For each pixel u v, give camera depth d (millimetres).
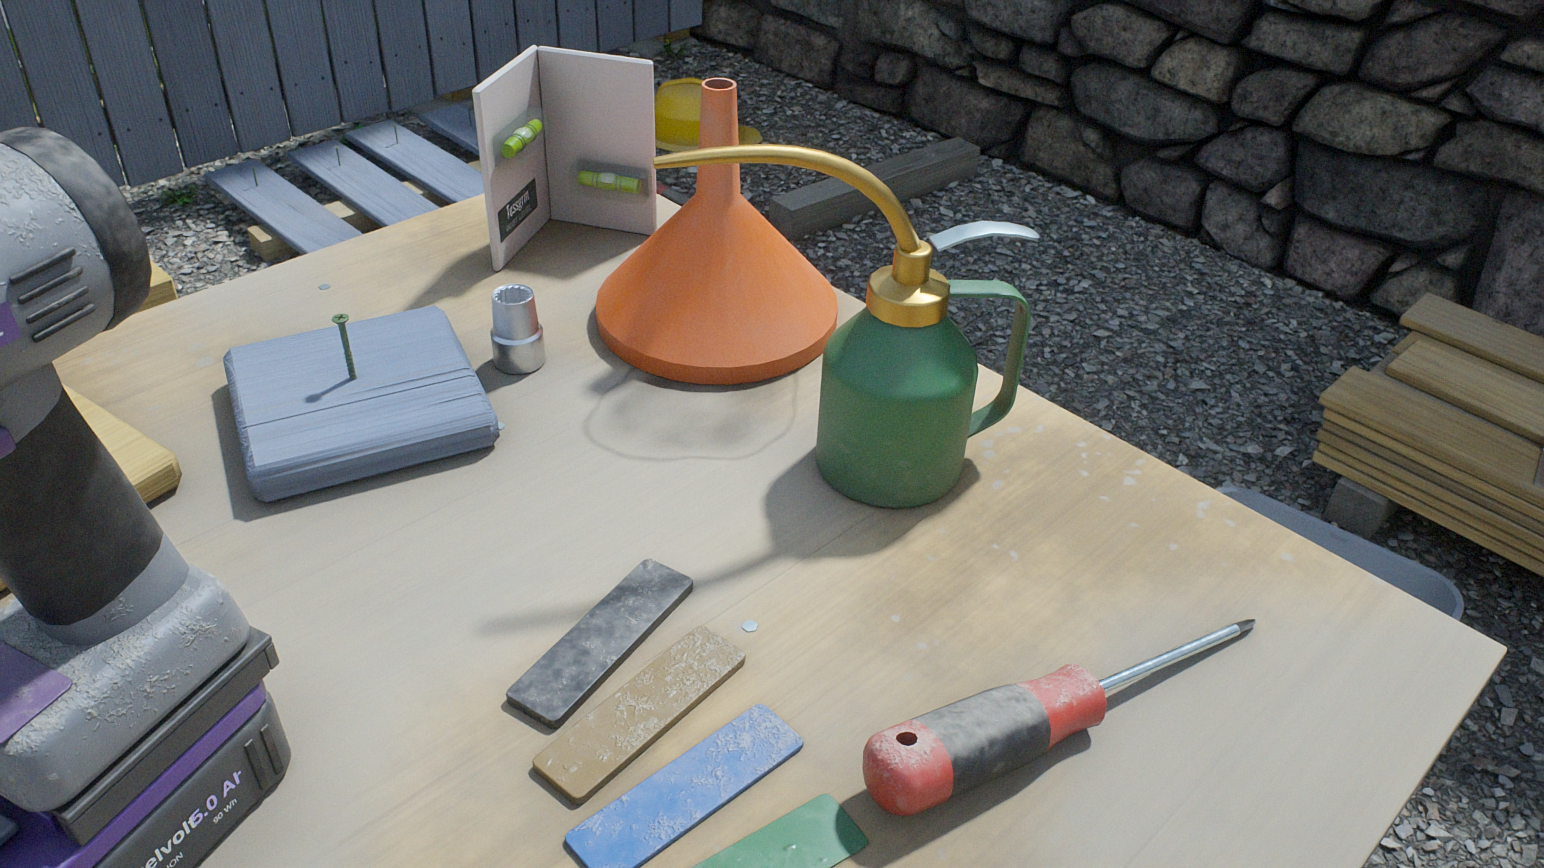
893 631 528
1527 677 1581
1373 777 471
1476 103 2081
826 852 436
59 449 340
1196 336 2260
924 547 573
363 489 593
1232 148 2460
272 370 632
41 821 370
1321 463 1820
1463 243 2236
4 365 305
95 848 372
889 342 554
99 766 366
